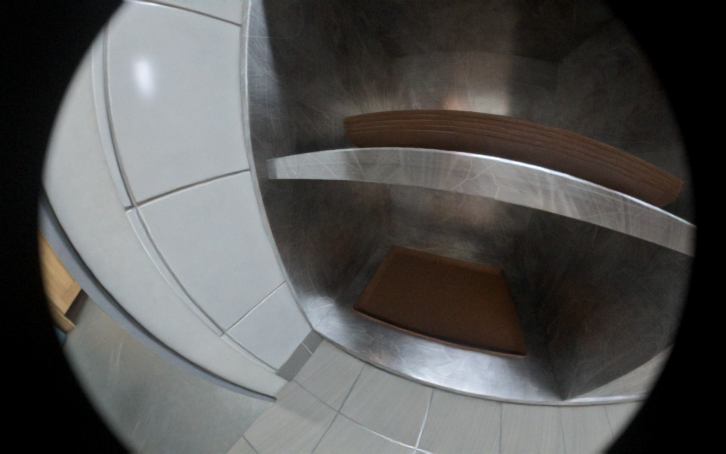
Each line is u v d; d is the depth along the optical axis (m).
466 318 0.296
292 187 0.206
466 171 0.076
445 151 0.078
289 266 0.225
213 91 0.091
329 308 0.356
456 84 0.347
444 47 0.285
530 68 0.205
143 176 0.058
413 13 0.177
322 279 0.313
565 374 0.096
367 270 0.498
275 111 0.147
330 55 0.183
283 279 0.249
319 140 0.230
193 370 0.088
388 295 0.387
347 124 0.154
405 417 0.203
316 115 0.208
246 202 0.170
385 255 0.569
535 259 0.333
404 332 0.284
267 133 0.148
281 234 0.203
